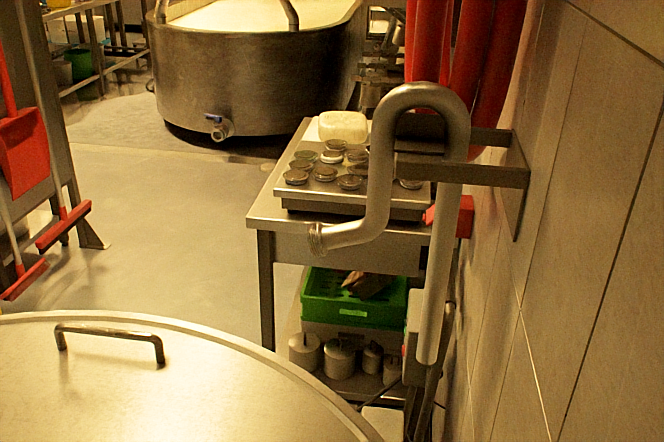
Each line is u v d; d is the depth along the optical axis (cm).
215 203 362.5
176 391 81.1
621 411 43.5
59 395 79.8
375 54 306.7
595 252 52.3
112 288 280.5
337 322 210.5
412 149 85.8
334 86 455.3
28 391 80.3
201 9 551.6
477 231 131.2
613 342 46.3
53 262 299.1
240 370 85.0
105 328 85.0
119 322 93.9
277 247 177.9
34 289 278.1
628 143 46.9
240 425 76.1
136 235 325.4
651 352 39.5
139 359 86.5
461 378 134.7
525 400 72.9
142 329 92.6
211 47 402.4
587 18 61.8
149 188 378.9
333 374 202.2
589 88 58.6
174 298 274.8
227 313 265.8
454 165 82.8
